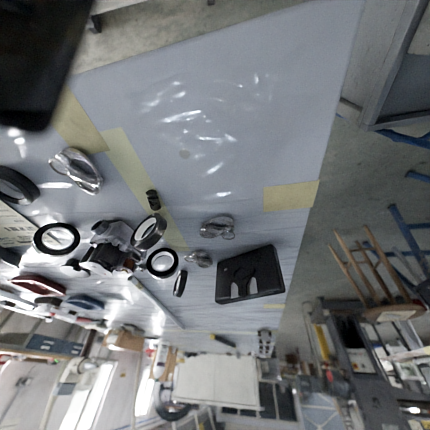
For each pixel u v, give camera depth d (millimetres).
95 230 272
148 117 176
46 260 434
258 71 144
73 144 202
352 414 12047
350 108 361
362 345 2338
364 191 1110
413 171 978
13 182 231
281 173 213
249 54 137
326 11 119
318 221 1338
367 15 309
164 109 170
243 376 2385
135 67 148
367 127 320
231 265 349
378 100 290
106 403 3777
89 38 673
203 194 245
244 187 232
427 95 298
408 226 1099
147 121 179
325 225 1366
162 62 144
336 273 1926
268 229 293
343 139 887
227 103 163
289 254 345
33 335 2132
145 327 1004
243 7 593
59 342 2398
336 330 2360
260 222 281
